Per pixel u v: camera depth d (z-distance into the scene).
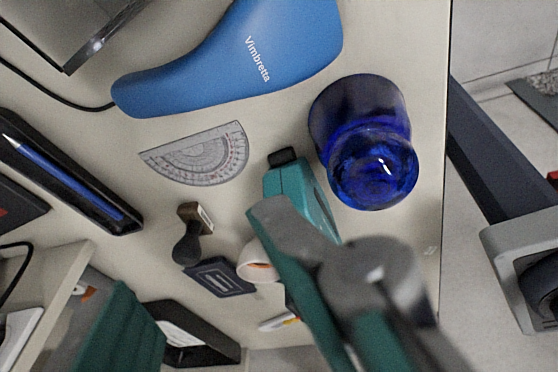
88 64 0.232
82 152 0.298
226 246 0.419
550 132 0.953
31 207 0.339
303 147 0.288
